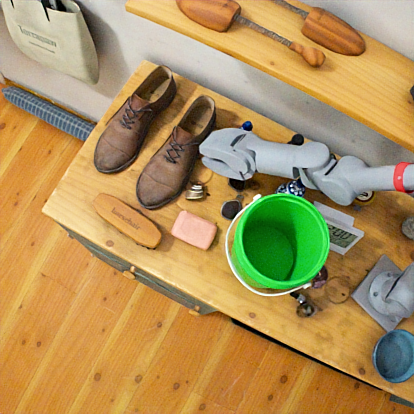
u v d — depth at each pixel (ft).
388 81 2.070
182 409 4.936
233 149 2.665
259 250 3.065
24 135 5.745
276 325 2.941
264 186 3.216
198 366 5.100
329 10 2.136
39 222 5.428
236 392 5.044
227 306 2.953
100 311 5.188
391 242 3.177
